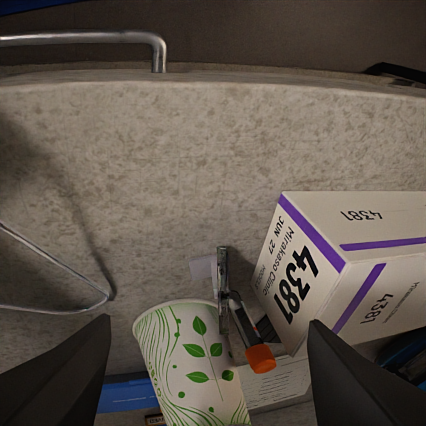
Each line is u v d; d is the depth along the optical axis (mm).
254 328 238
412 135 221
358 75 956
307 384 476
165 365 227
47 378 69
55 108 155
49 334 259
